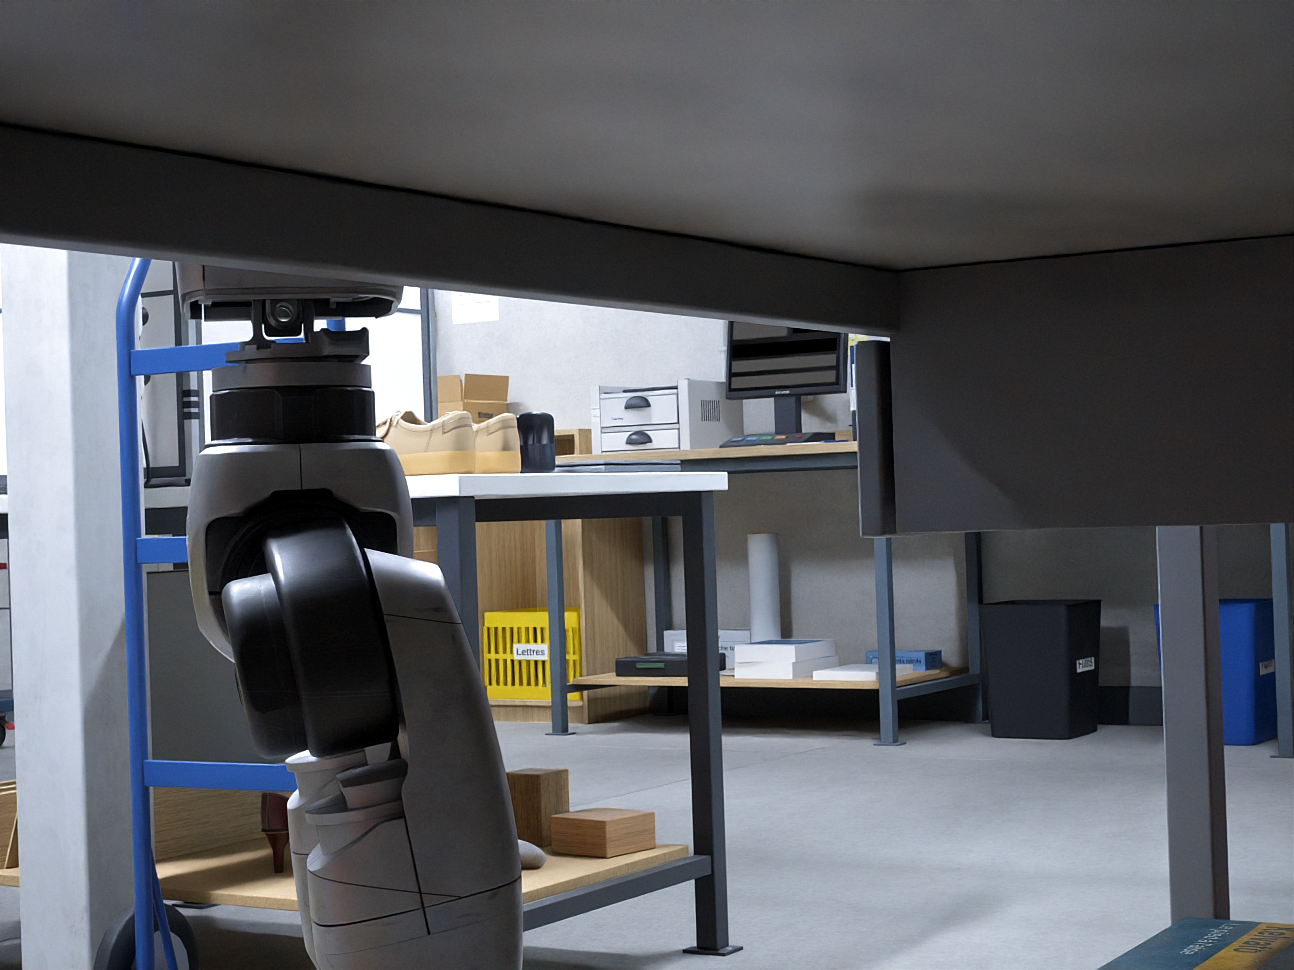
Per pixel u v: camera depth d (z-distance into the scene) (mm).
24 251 3209
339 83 740
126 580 3032
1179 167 998
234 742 3803
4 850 3609
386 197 968
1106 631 6986
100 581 3195
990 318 1369
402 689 1048
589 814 3579
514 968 1074
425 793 1050
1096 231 1233
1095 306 1334
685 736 7049
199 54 687
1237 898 3954
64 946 3178
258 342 1187
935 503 1390
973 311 1375
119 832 3210
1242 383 1287
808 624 7545
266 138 842
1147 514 1318
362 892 1049
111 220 829
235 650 1044
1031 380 1356
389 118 808
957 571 7253
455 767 1054
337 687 1045
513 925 1072
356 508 1145
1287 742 5969
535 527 8112
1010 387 1363
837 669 6929
